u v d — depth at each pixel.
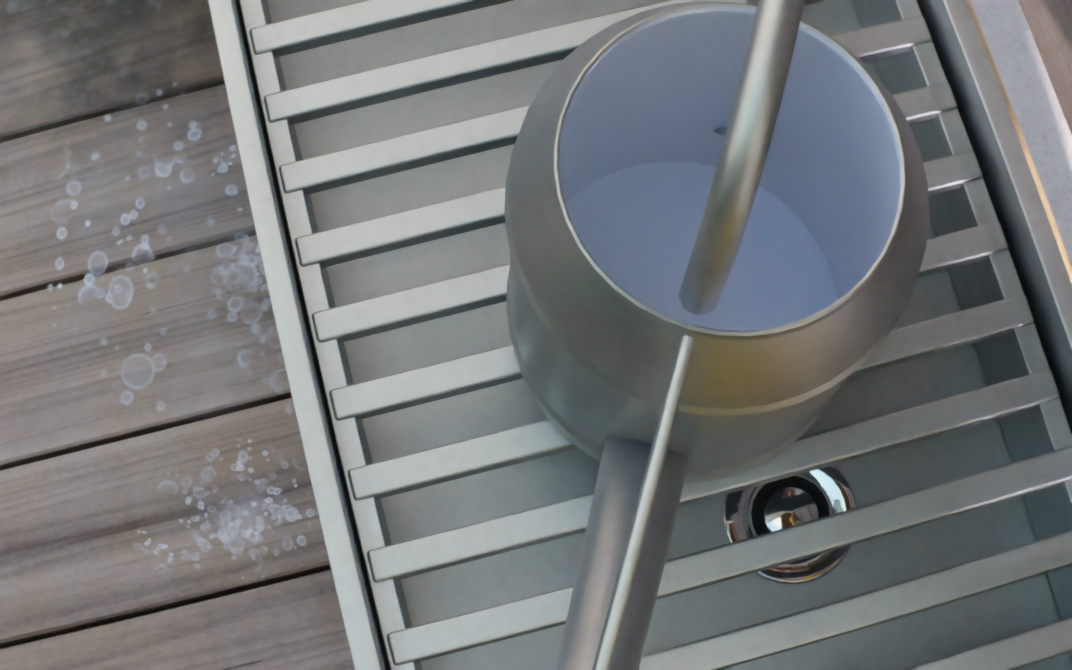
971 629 0.772
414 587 0.778
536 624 0.708
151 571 1.210
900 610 0.709
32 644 1.192
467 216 0.763
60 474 1.231
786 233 0.757
